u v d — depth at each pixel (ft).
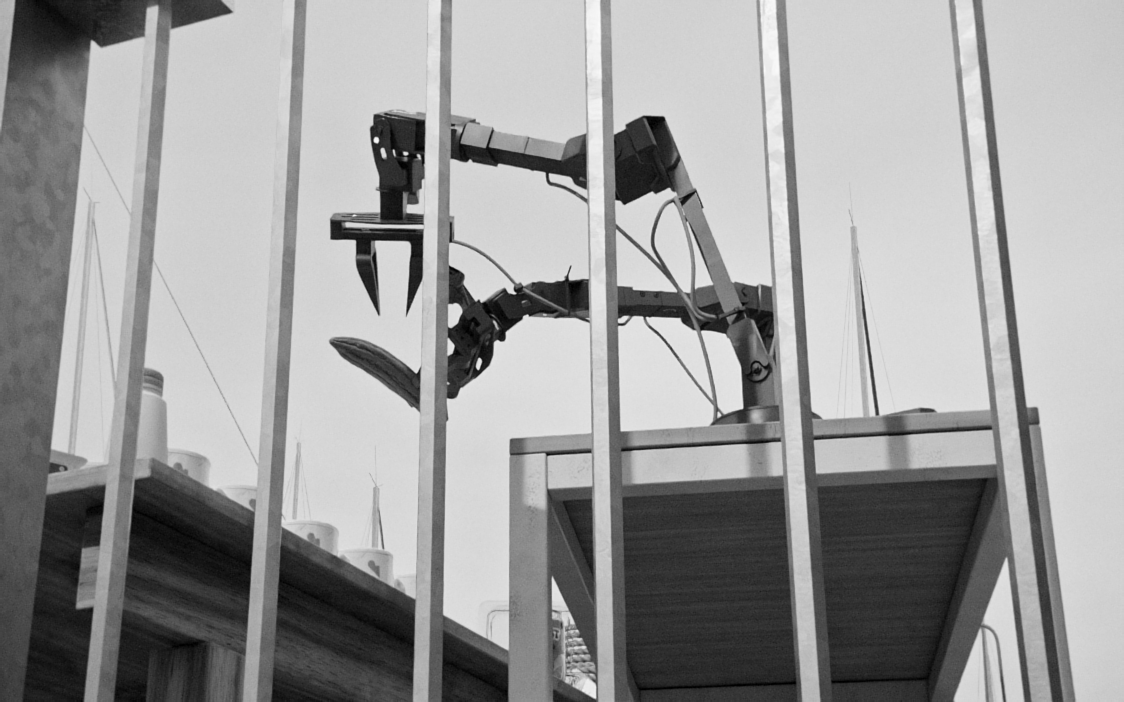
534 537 4.887
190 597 5.225
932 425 4.847
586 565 5.938
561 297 7.172
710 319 5.810
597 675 2.893
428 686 3.009
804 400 2.915
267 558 3.239
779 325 2.968
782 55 3.159
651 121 6.146
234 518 5.157
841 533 5.722
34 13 3.922
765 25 3.184
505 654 6.908
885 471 4.827
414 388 6.829
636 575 6.158
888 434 4.870
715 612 6.639
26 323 3.726
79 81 4.039
